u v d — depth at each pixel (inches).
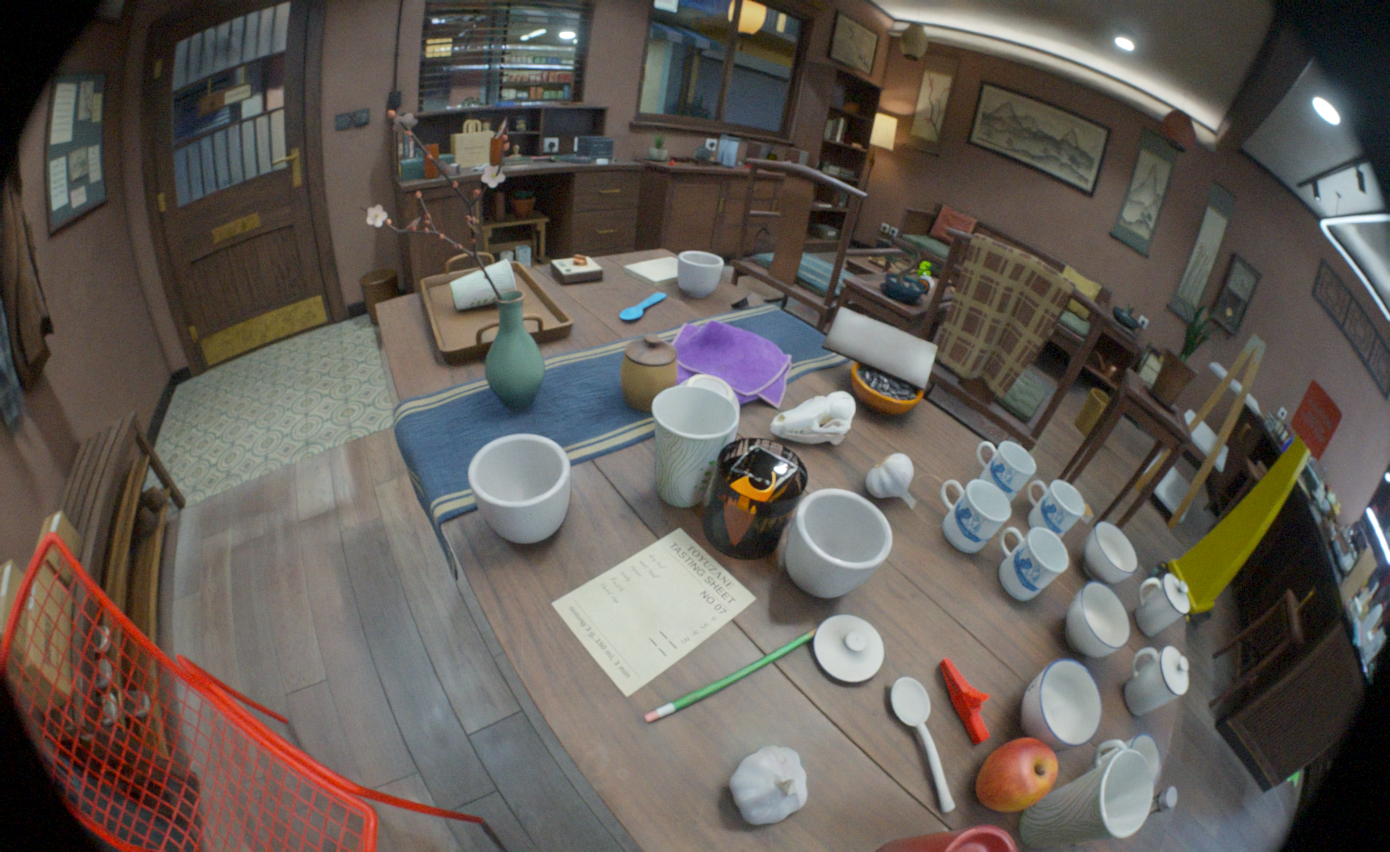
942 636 14.71
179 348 53.99
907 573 17.06
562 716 11.34
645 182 106.28
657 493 19.00
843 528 16.72
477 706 33.44
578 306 31.82
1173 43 27.74
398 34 51.95
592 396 23.57
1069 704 11.12
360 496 48.94
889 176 154.95
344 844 18.49
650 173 103.54
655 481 19.53
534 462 16.78
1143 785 5.46
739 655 13.76
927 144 135.95
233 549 37.04
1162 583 13.72
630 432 21.71
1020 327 47.11
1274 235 39.90
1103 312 37.70
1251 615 36.73
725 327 26.44
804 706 12.45
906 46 106.90
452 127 73.38
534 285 32.22
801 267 81.96
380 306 29.24
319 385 64.37
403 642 36.37
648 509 18.26
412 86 62.18
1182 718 28.73
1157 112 59.30
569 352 26.63
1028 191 114.14
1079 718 10.32
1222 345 71.37
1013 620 15.27
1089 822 5.46
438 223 67.42
